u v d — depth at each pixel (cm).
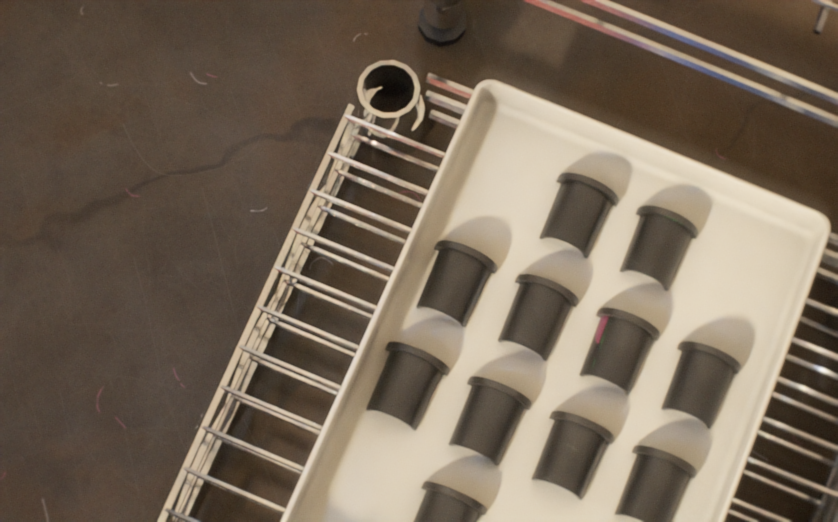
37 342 102.0
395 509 91.8
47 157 105.5
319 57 107.7
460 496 90.1
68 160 105.5
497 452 91.8
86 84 107.0
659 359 94.4
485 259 94.4
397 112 98.9
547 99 107.0
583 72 107.6
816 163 106.0
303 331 102.4
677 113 106.8
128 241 104.0
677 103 107.0
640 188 97.4
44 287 103.0
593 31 108.5
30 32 108.1
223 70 107.4
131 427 100.5
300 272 102.9
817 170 105.8
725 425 93.3
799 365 102.1
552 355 94.4
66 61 107.5
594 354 93.4
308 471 89.7
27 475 99.6
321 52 107.8
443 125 106.4
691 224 95.3
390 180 97.8
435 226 96.6
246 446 93.0
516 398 92.0
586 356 94.2
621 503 91.4
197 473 92.6
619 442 93.0
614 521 91.7
